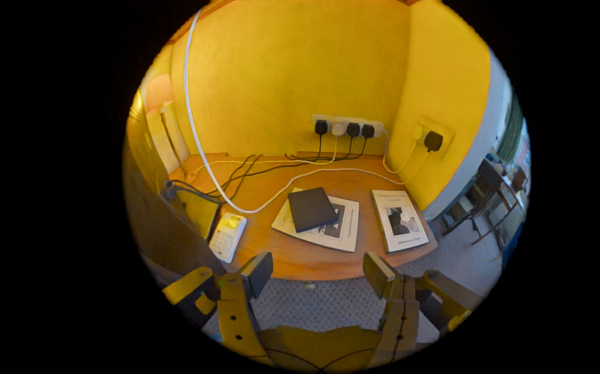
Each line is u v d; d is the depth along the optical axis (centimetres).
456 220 70.4
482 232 45.0
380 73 30.9
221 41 14.3
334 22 18.3
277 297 34.8
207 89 26.1
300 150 51.1
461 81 9.9
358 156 48.0
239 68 25.3
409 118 33.3
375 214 27.4
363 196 32.3
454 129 16.5
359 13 14.7
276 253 18.2
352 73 31.6
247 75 28.0
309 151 51.2
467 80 8.1
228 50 18.6
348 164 45.1
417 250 18.4
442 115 19.4
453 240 54.5
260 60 25.4
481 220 58.5
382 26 17.5
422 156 29.0
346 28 19.9
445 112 18.1
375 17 15.0
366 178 39.0
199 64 16.6
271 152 50.6
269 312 26.1
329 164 44.1
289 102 37.5
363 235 22.8
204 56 15.3
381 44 23.0
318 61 28.6
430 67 17.4
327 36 22.3
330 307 33.4
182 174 29.7
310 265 17.2
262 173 36.9
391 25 16.2
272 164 41.5
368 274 6.3
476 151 13.1
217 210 21.6
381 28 18.2
